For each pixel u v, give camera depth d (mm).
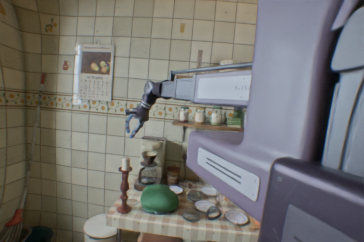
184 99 655
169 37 1363
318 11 188
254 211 243
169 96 732
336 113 173
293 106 210
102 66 1412
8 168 1438
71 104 1475
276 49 232
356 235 142
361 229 140
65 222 1596
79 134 1496
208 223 944
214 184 328
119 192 1521
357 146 160
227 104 511
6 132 1391
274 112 234
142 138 1330
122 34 1387
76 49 1425
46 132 1519
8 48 1374
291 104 212
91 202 1552
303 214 168
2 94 1345
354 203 140
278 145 227
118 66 1414
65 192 1563
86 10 1387
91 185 1535
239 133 446
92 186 1535
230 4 1304
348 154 165
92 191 1540
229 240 892
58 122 1500
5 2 1396
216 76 537
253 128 264
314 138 192
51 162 1544
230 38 1330
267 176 228
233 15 1311
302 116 199
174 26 1352
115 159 1494
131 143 1469
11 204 1514
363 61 156
